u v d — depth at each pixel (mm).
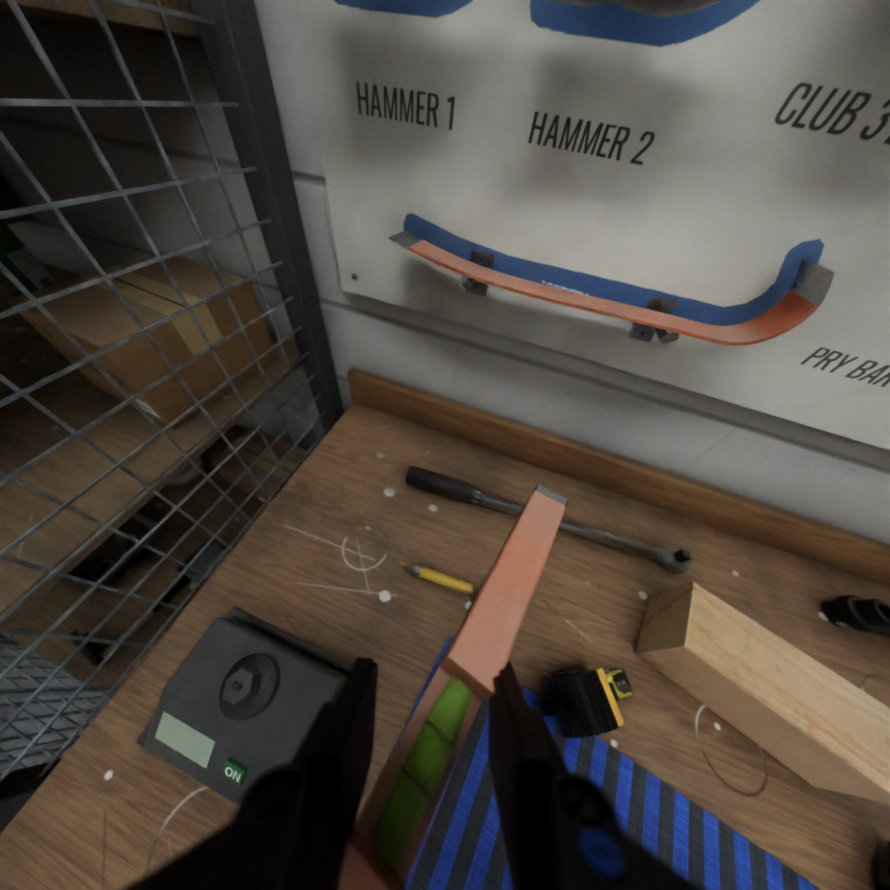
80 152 430
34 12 215
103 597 612
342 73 261
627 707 343
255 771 243
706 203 242
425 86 249
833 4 166
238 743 247
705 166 228
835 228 227
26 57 358
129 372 334
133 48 315
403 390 539
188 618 354
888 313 250
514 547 127
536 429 511
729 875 268
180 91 330
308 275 434
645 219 263
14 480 228
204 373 415
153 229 490
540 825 56
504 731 75
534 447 525
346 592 392
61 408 412
